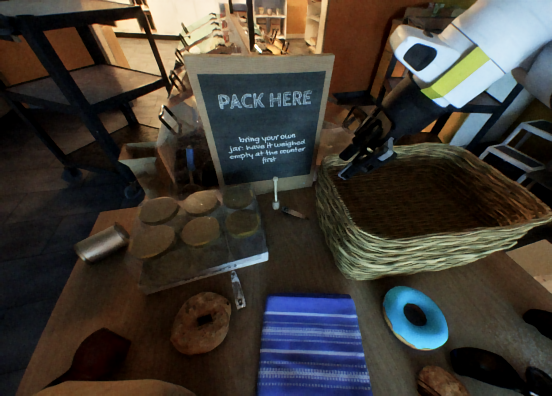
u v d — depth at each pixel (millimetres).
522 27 233
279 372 345
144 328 391
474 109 1582
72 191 1771
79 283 442
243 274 458
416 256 390
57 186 1802
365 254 367
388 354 379
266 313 396
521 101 2104
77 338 382
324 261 486
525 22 231
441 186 564
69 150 2131
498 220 460
